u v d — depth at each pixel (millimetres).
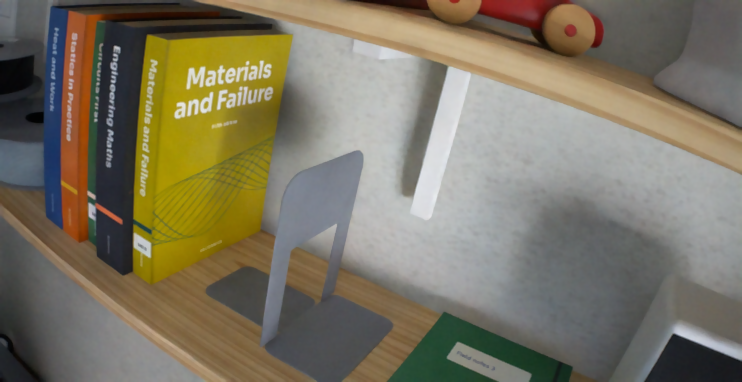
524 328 546
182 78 437
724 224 421
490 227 537
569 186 488
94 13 447
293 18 293
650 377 330
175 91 436
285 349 458
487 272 550
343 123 585
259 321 486
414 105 542
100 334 974
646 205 456
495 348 507
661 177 443
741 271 421
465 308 573
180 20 494
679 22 399
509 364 486
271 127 588
